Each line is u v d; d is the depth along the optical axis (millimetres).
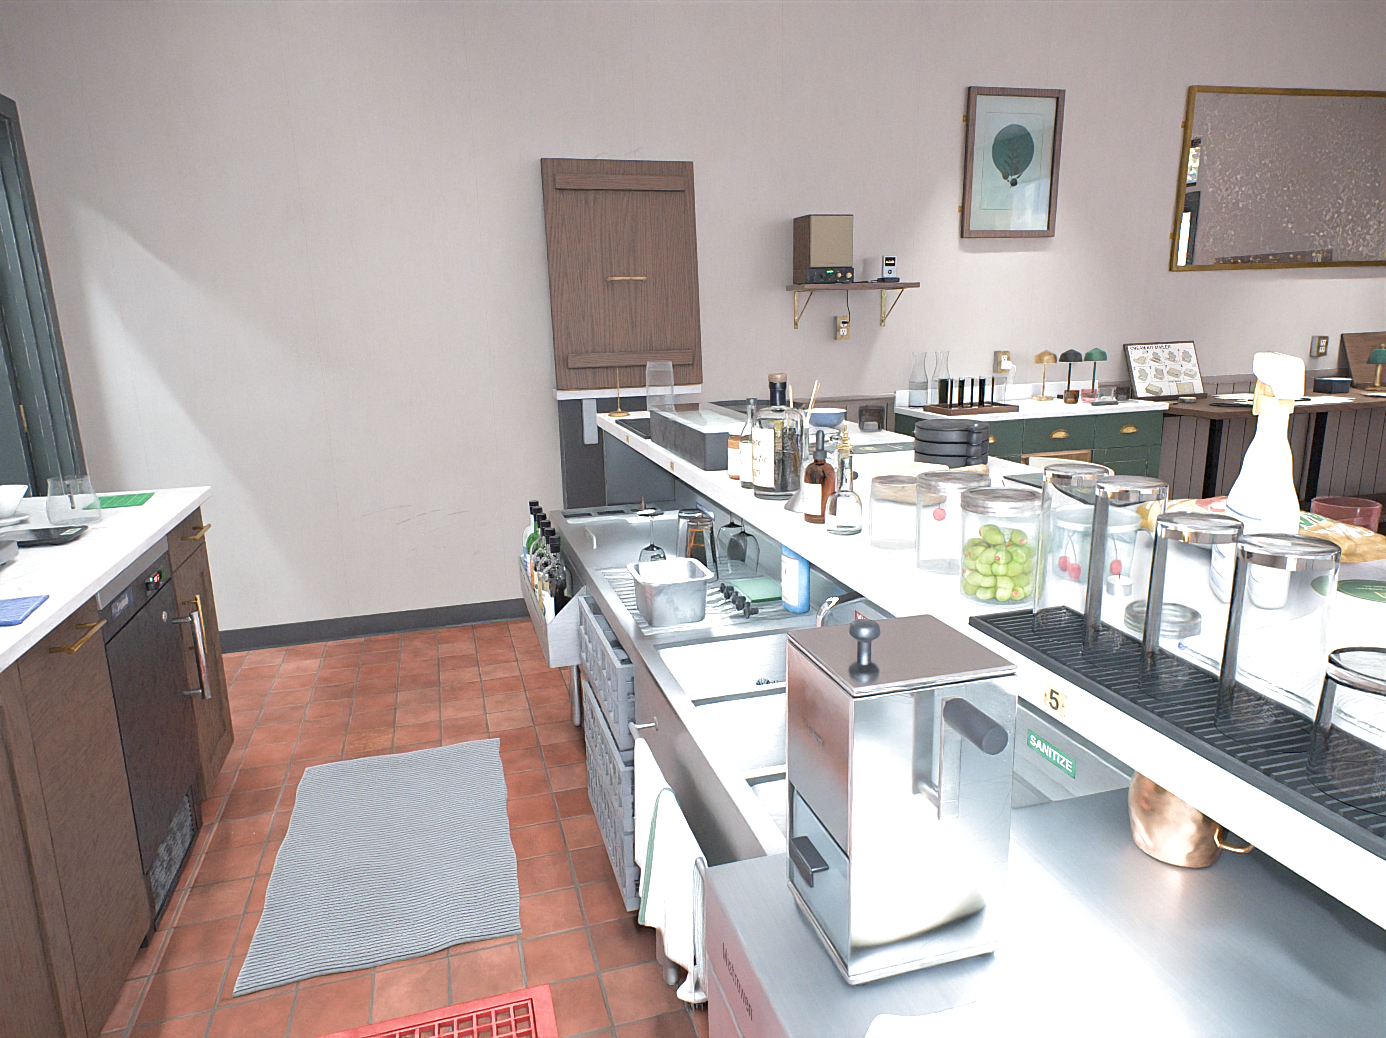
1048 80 4411
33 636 1484
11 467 3372
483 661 3728
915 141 4286
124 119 3407
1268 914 853
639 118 3914
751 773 1277
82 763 1719
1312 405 4472
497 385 3980
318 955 2037
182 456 3693
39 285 3323
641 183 3862
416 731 3120
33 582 1736
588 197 3825
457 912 2164
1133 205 4689
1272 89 4744
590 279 3869
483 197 3804
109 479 3639
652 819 1401
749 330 4251
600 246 3864
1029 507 975
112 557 1903
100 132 3395
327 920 2156
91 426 3583
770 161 4112
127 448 3633
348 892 2256
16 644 1425
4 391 3317
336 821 2571
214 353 3647
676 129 3967
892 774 727
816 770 786
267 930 2123
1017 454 4221
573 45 3781
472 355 3924
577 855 2390
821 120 4139
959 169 4378
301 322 3711
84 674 1760
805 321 4320
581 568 2388
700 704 1525
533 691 3421
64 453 3453
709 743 1367
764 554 2283
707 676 1822
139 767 2019
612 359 3920
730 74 3983
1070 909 861
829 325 4359
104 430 3598
